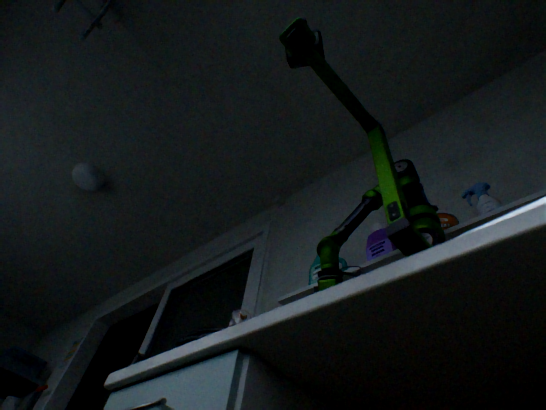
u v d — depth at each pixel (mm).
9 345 3381
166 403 623
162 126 1953
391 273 464
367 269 1088
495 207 1001
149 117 1926
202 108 1859
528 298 449
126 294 2880
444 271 434
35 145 2126
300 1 1497
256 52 1650
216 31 1609
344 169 1953
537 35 1482
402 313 496
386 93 1707
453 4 1445
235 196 2216
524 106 1371
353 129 1844
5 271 2995
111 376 779
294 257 1694
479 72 1600
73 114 1963
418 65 1610
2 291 3199
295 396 644
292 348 588
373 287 470
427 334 522
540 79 1415
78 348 2731
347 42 1580
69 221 2521
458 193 1290
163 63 1729
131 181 2227
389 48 1577
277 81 1726
